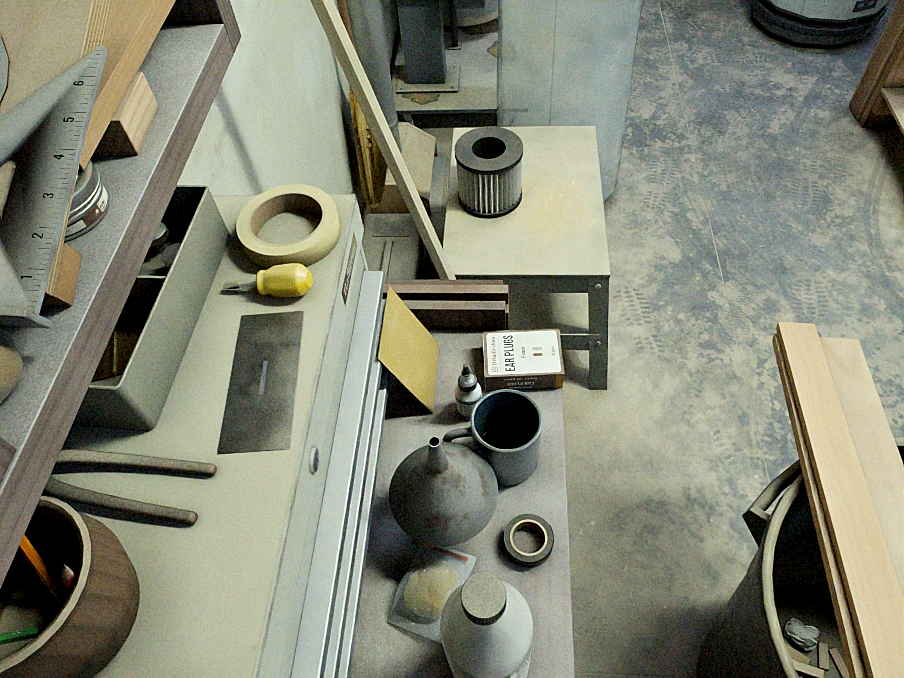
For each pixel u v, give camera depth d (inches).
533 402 31.57
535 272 64.36
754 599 40.57
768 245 88.18
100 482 22.43
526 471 32.53
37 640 15.86
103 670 19.00
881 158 96.54
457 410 35.57
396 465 34.38
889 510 37.78
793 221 90.40
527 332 37.08
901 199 91.59
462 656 22.72
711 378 76.96
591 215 68.36
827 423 41.54
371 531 32.43
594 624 62.35
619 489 69.85
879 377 75.74
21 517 14.34
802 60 111.35
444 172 100.29
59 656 16.53
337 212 28.07
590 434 73.73
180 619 19.69
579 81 111.60
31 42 17.04
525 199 70.26
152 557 20.83
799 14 109.00
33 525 19.24
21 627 19.36
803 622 60.58
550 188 71.05
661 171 97.67
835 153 97.72
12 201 15.60
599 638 61.63
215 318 26.28
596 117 105.81
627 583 64.31
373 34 79.22
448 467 27.99
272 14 56.74
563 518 32.25
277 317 26.08
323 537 25.21
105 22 17.80
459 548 31.70
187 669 18.89
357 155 81.28
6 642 17.63
